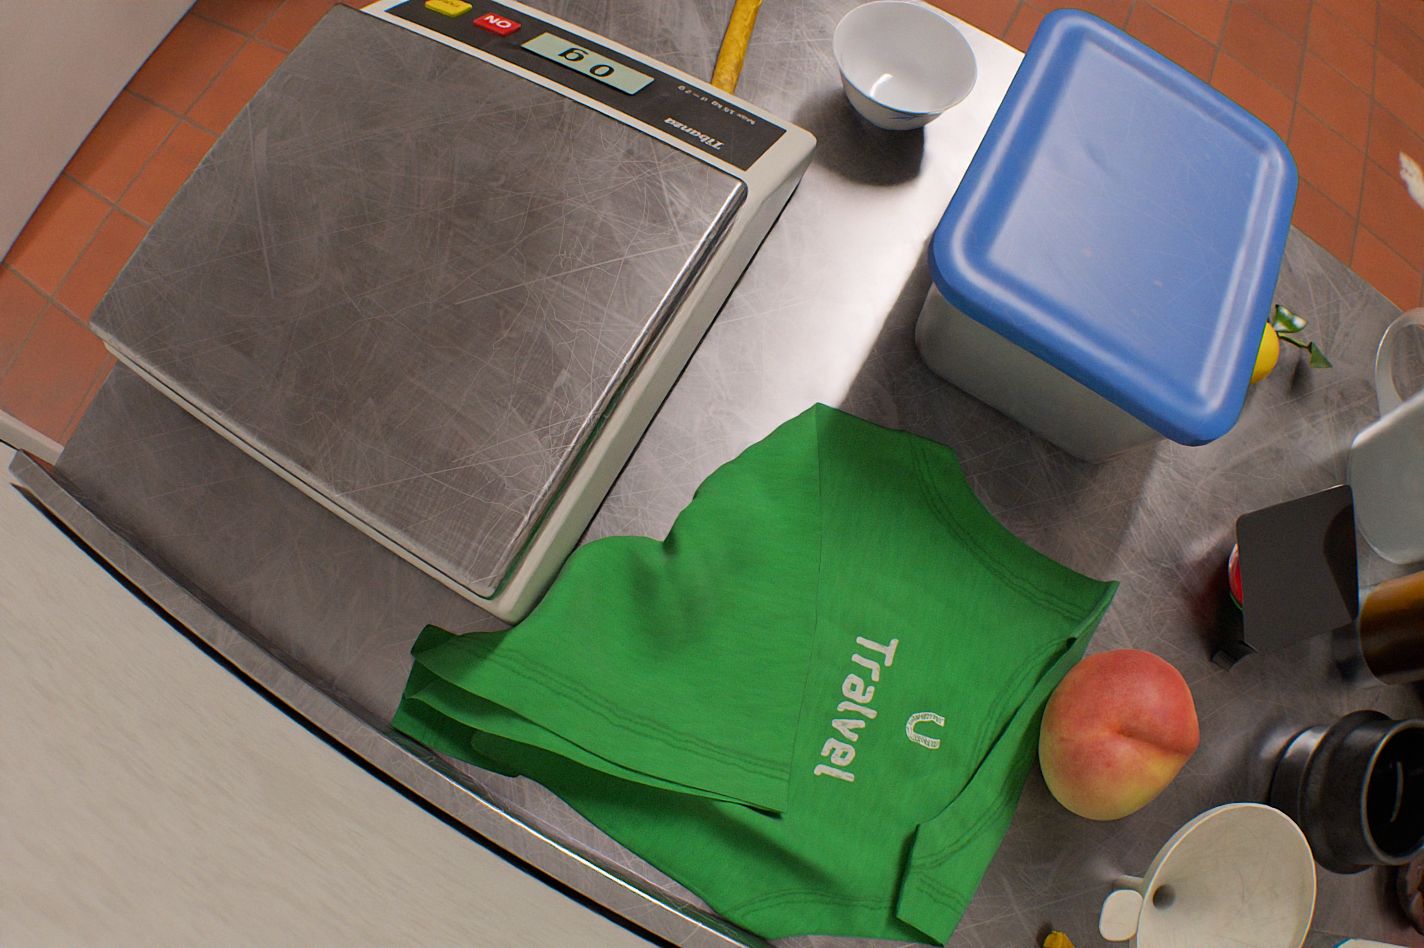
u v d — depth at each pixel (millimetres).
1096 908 451
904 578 490
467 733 462
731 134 487
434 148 433
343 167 429
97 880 153
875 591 488
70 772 191
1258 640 461
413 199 426
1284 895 361
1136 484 511
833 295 531
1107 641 488
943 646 482
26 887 129
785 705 470
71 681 252
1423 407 536
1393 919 446
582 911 405
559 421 402
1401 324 551
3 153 1295
